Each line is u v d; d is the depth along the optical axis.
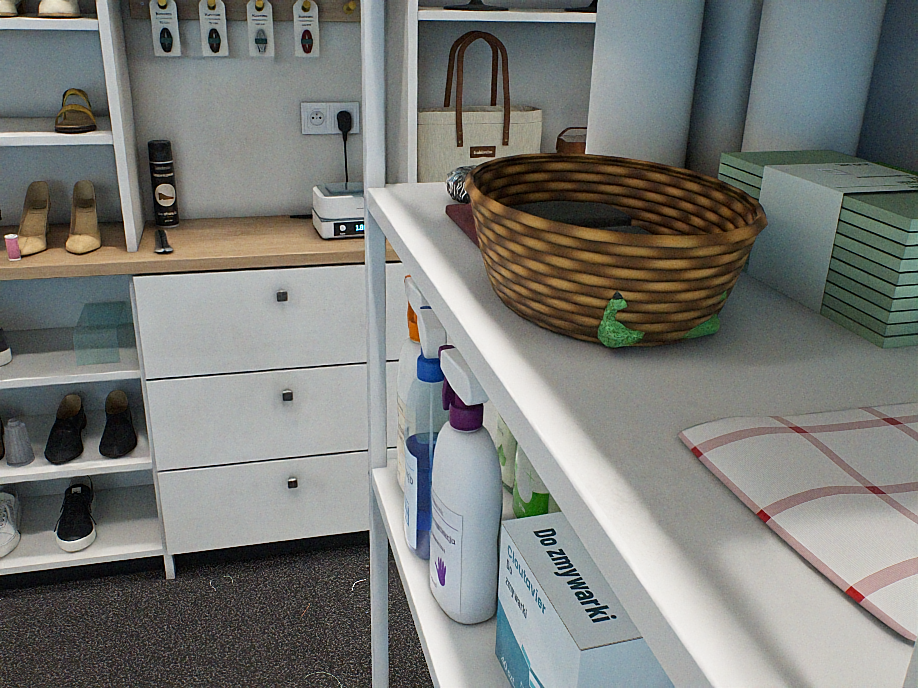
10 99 2.134
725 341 0.603
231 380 2.170
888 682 0.311
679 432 0.473
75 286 2.342
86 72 2.152
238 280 2.078
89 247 2.046
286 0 2.187
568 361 0.565
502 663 0.821
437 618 0.885
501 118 2.281
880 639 0.331
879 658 0.322
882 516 0.386
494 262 0.627
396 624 2.226
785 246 0.690
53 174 2.223
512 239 0.585
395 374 2.276
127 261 1.997
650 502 0.414
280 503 2.339
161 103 2.222
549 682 0.705
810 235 0.659
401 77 2.141
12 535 2.303
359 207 2.181
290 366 2.195
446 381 0.852
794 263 0.680
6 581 2.304
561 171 0.763
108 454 2.232
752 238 0.565
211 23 2.117
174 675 2.046
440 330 0.896
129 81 2.178
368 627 2.213
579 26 2.409
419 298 0.993
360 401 2.281
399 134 2.219
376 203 0.948
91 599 2.284
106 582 2.349
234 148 2.308
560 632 0.672
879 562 0.355
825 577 0.365
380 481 1.121
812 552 0.371
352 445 2.325
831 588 0.359
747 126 0.903
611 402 0.511
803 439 0.453
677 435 0.476
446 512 0.841
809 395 0.527
